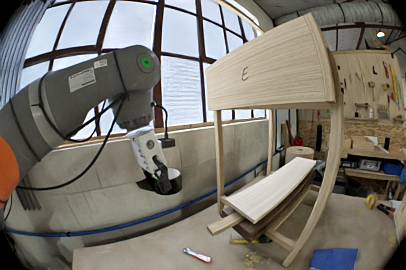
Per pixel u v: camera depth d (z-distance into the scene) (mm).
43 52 199
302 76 174
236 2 942
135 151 288
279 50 201
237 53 310
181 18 702
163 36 650
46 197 222
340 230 218
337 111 144
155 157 273
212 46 895
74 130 132
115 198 471
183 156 698
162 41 652
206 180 811
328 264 115
